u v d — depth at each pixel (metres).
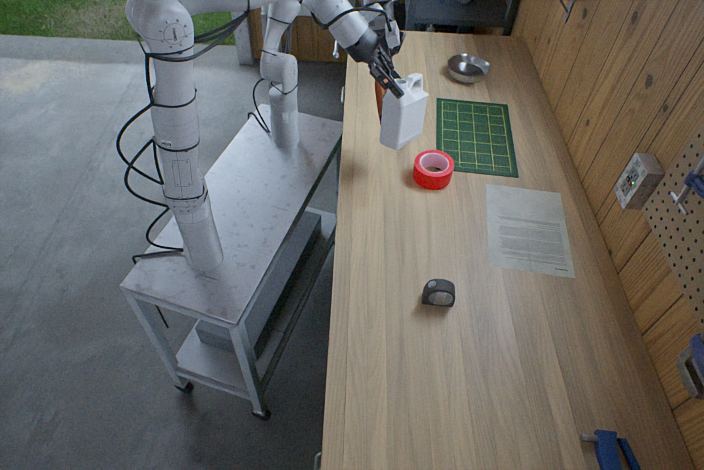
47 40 3.506
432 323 1.101
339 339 1.066
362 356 1.042
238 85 3.236
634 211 1.154
